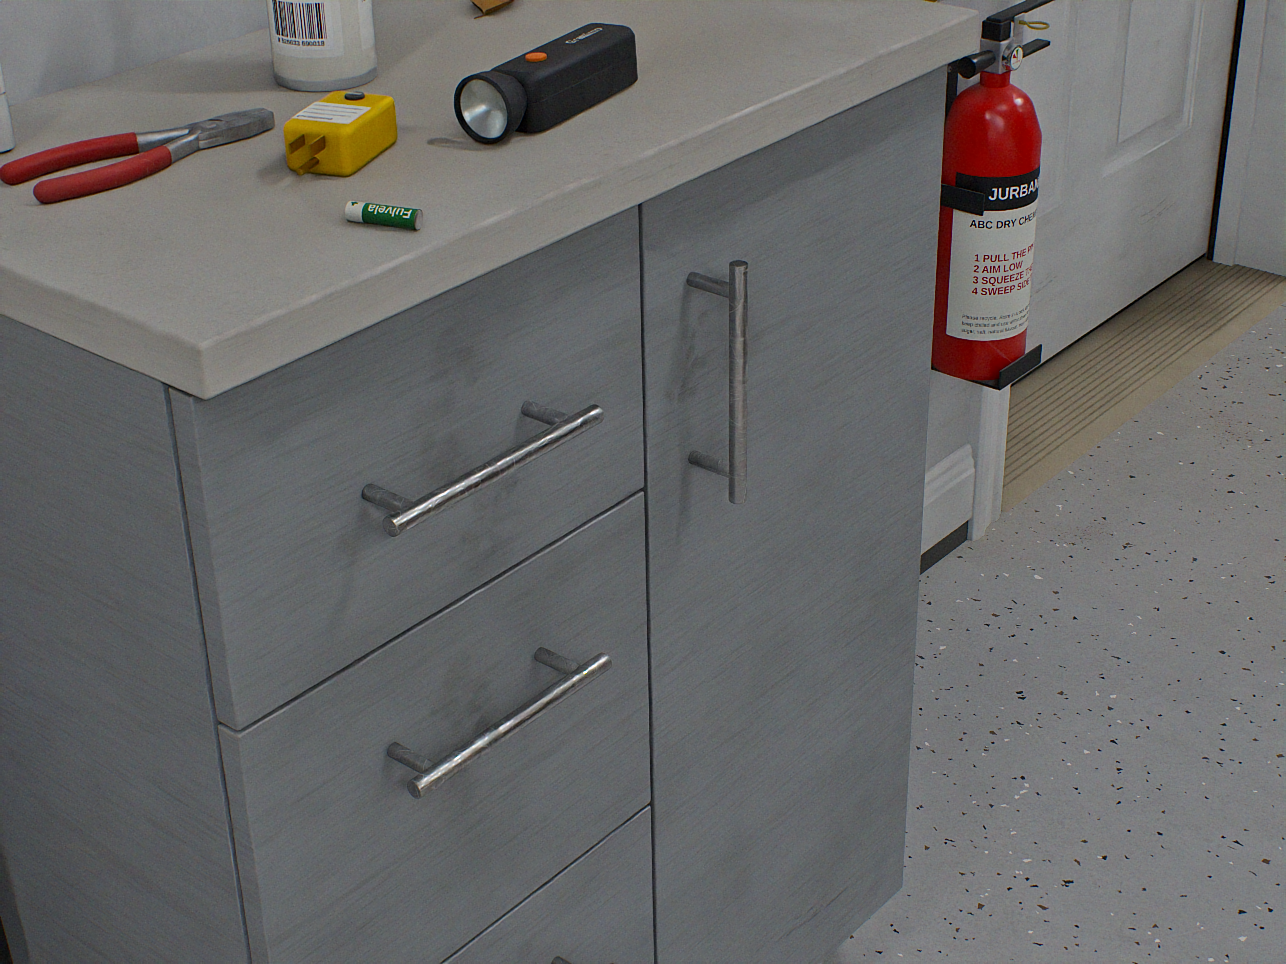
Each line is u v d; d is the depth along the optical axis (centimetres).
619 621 134.0
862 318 146.7
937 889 197.2
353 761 117.1
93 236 108.4
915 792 210.5
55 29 131.1
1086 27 274.7
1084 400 287.3
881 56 134.6
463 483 110.8
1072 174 284.6
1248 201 323.5
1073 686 226.7
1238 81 315.5
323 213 110.7
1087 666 230.1
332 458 108.2
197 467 101.3
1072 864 200.0
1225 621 237.7
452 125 123.2
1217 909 193.9
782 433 142.9
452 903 128.8
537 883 135.7
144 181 115.6
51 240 108.0
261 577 106.7
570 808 136.1
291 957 118.0
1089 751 216.1
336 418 107.6
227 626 105.9
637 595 134.8
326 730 114.4
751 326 135.8
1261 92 315.1
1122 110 291.3
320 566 110.0
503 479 120.1
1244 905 194.3
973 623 238.4
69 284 102.8
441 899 127.8
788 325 139.3
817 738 160.6
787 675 153.8
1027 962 188.0
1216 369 296.5
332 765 115.7
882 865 177.1
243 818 112.0
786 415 142.6
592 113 124.7
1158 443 276.8
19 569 117.4
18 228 109.6
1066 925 192.3
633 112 124.7
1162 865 199.7
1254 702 223.4
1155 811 207.1
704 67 132.3
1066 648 233.4
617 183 116.9
